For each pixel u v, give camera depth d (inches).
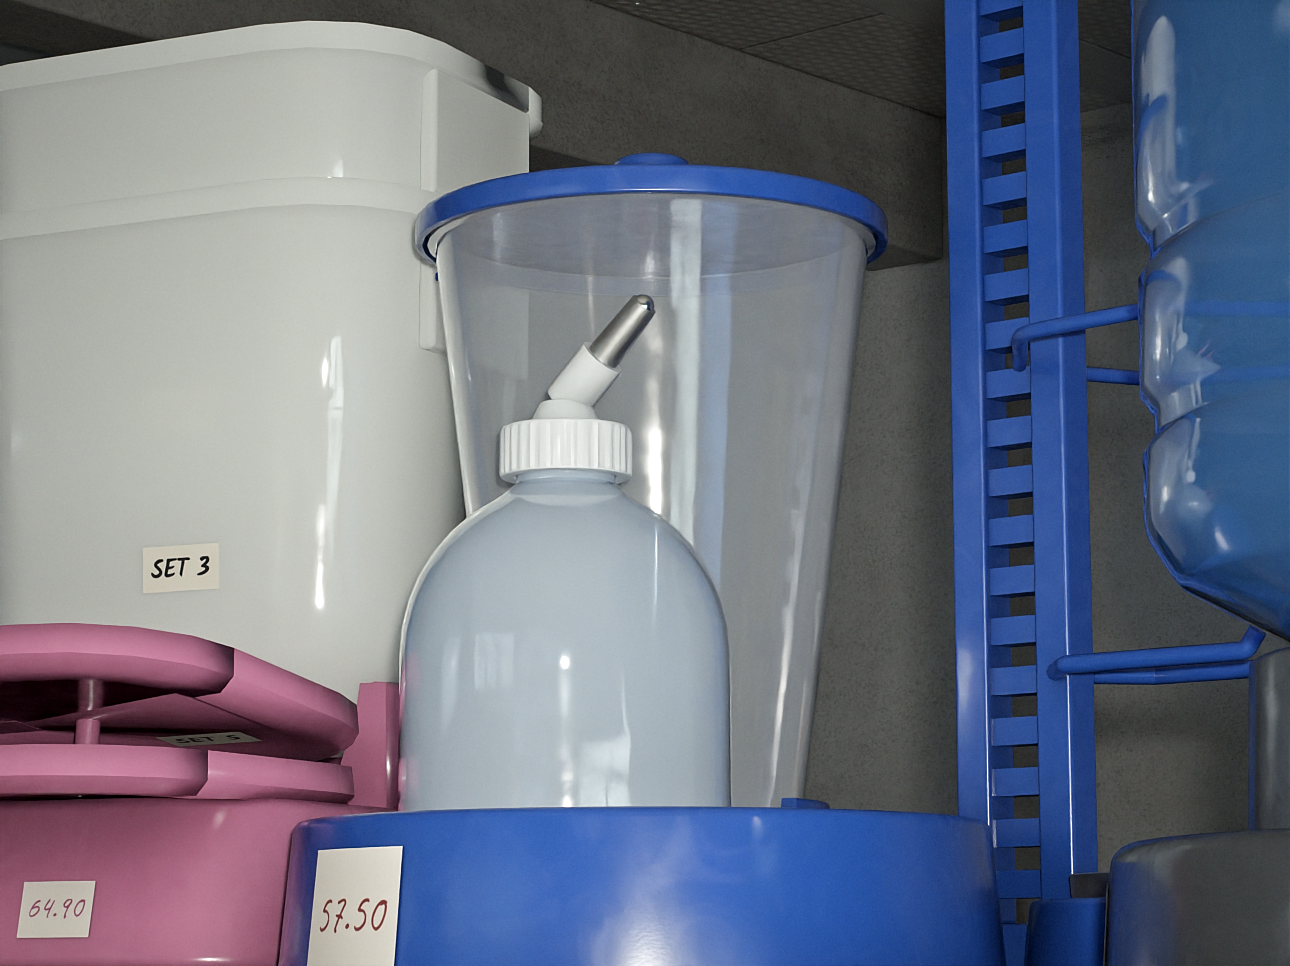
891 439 162.63
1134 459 157.60
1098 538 158.48
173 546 54.78
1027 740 47.94
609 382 44.68
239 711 49.28
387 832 42.05
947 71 50.26
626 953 40.38
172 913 47.64
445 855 41.38
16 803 49.64
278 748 52.51
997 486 48.84
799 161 153.35
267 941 47.80
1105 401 159.13
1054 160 48.69
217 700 48.52
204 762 47.31
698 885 40.64
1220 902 33.56
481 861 41.11
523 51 139.24
